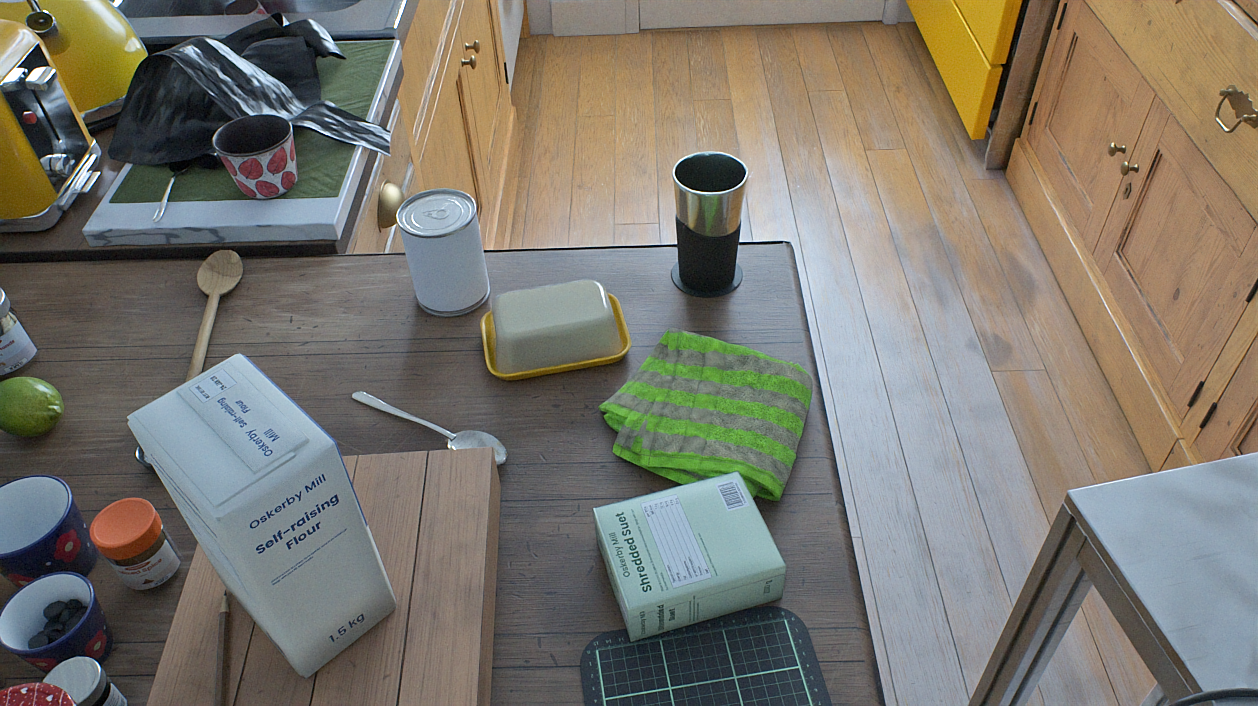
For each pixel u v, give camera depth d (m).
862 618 0.765
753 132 2.865
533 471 0.879
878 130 2.849
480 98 2.346
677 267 1.078
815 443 0.891
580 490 0.862
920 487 1.914
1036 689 1.610
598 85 3.095
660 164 2.761
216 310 1.043
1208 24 1.674
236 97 1.205
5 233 1.160
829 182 2.669
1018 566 1.779
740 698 0.716
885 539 1.830
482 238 2.264
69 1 1.248
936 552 1.806
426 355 0.993
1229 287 1.674
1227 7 1.621
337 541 0.608
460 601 0.700
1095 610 1.710
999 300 2.299
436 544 0.736
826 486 0.856
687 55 3.217
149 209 1.143
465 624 0.687
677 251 1.039
